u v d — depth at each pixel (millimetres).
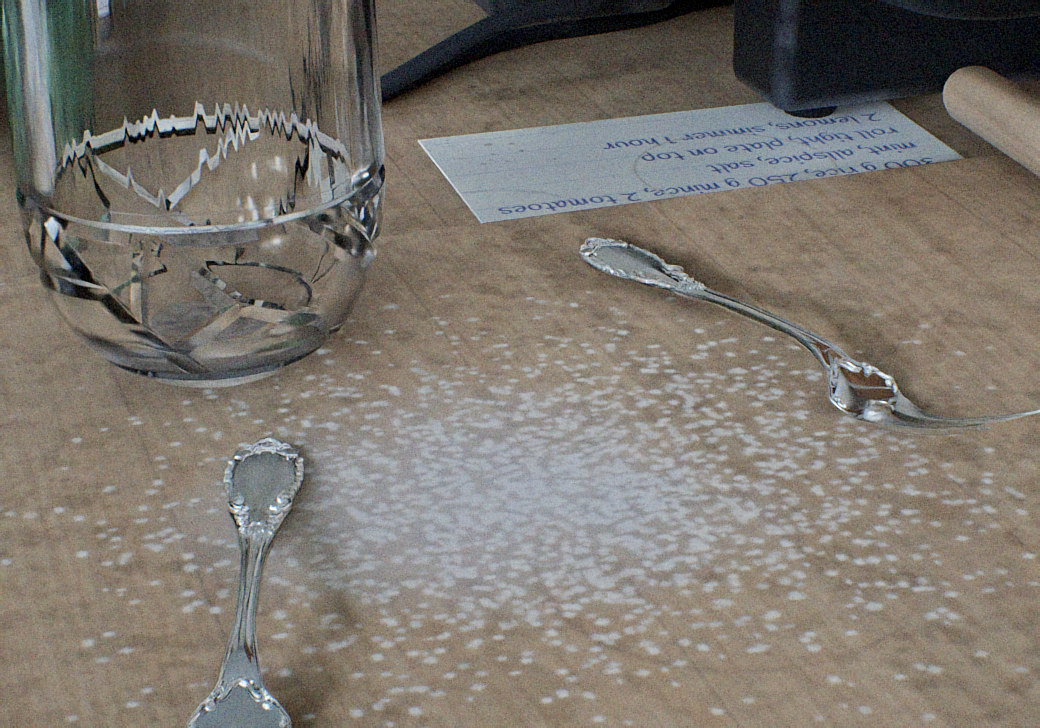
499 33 707
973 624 405
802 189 602
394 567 425
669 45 778
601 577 421
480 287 544
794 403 486
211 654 398
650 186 653
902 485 452
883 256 560
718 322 525
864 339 515
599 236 573
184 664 395
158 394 492
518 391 492
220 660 396
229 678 380
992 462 461
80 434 475
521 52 772
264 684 379
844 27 682
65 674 392
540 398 489
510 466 460
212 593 417
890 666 393
